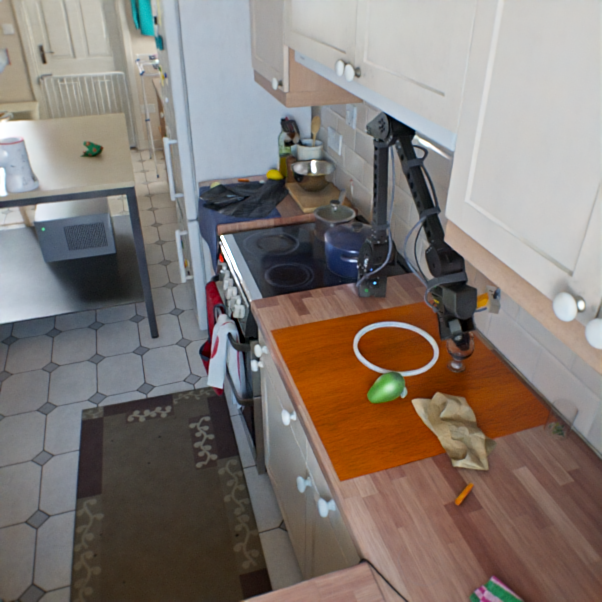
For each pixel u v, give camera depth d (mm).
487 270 978
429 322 1615
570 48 711
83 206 3311
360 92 1419
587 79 693
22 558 1939
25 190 2423
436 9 985
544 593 937
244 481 2231
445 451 1203
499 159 890
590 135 705
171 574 1894
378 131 1433
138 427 2473
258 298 1734
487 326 1536
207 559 1944
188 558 1946
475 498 1102
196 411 2562
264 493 2191
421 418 1278
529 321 1355
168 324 3153
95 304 2900
